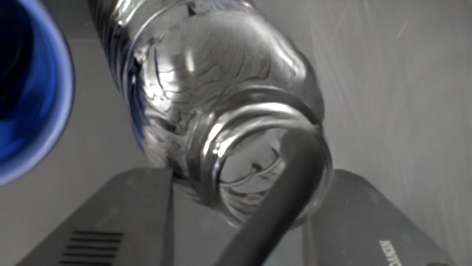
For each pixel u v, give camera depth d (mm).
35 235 498
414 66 363
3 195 490
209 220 515
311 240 261
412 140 385
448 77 332
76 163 494
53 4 475
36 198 494
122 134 495
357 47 429
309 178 116
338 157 507
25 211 494
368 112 435
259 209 115
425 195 384
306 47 505
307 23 502
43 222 497
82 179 496
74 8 477
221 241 519
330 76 486
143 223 260
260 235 114
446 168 354
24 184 491
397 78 386
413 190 397
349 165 489
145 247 249
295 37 503
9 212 492
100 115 491
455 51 321
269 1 496
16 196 491
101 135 493
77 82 485
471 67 311
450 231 365
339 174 288
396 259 246
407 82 375
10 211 492
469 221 343
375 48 404
